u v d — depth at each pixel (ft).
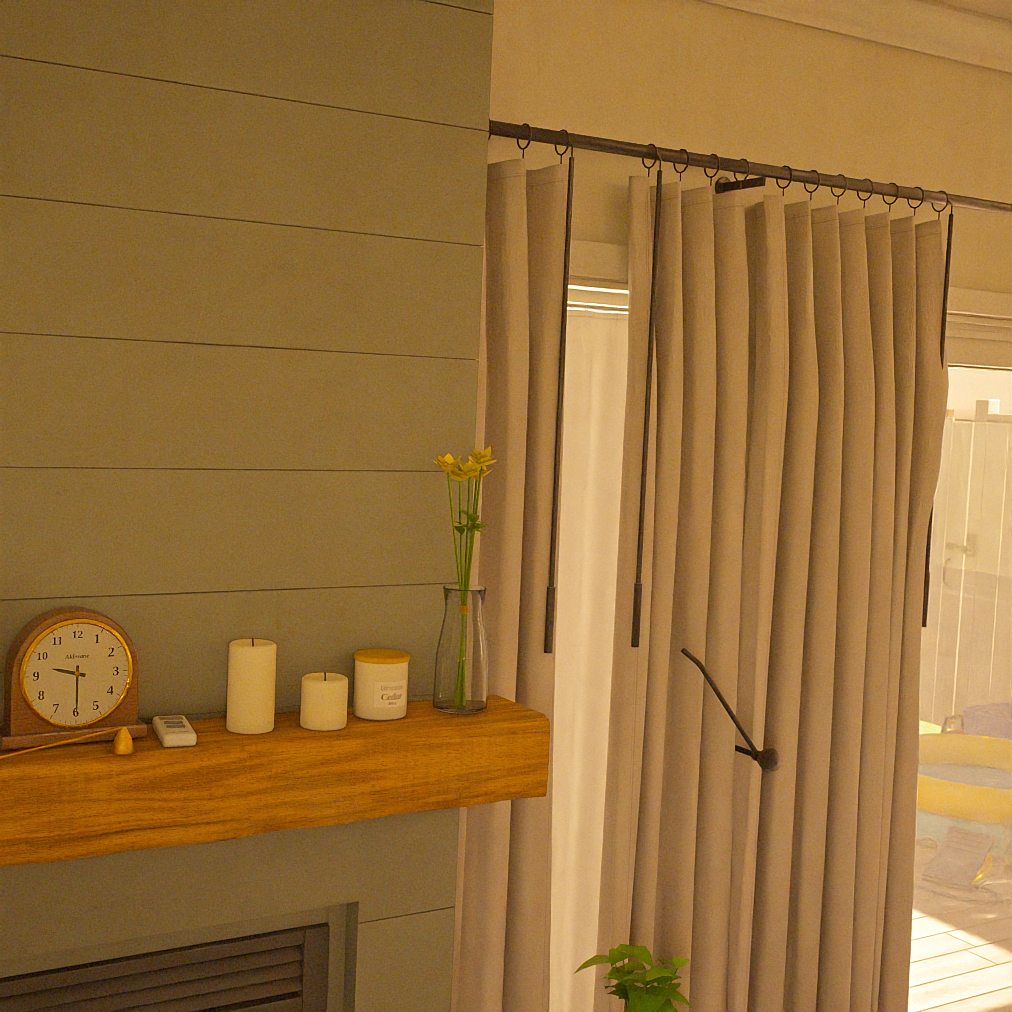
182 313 6.882
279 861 7.415
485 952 8.389
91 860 6.892
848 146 9.915
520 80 8.499
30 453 6.568
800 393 9.252
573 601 9.115
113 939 6.986
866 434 9.492
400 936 7.838
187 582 7.017
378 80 7.306
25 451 6.556
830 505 9.402
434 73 7.469
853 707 9.561
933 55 10.245
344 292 7.315
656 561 8.795
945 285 9.820
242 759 6.599
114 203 6.664
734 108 9.361
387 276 7.434
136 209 6.734
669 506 8.760
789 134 9.627
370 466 7.482
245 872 7.320
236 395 7.062
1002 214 10.794
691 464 8.894
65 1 6.467
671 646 9.105
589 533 9.266
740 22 9.322
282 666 7.324
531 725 7.437
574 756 9.358
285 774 6.736
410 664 7.716
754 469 9.396
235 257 6.995
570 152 8.729
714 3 9.156
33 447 6.573
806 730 9.543
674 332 8.684
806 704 9.548
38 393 6.562
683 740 9.023
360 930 7.704
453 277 7.638
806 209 9.271
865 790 9.756
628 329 8.857
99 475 6.743
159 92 6.727
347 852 7.619
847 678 9.561
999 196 10.759
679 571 9.042
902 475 9.769
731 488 8.978
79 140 6.555
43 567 6.646
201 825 6.539
